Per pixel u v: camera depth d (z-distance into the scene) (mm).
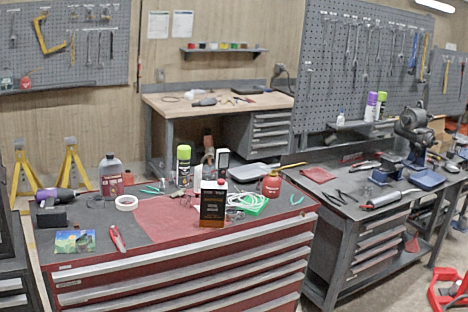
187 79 4141
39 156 3569
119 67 3662
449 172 2690
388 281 2862
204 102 3620
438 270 2848
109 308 1471
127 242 1514
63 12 3166
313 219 1919
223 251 1727
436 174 2531
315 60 2265
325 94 2405
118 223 1631
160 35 3796
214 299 1820
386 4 5276
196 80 4201
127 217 1684
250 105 3823
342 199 2165
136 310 1583
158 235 1584
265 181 1956
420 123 2574
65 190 1701
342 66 2397
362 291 2747
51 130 3550
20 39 3039
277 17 4425
